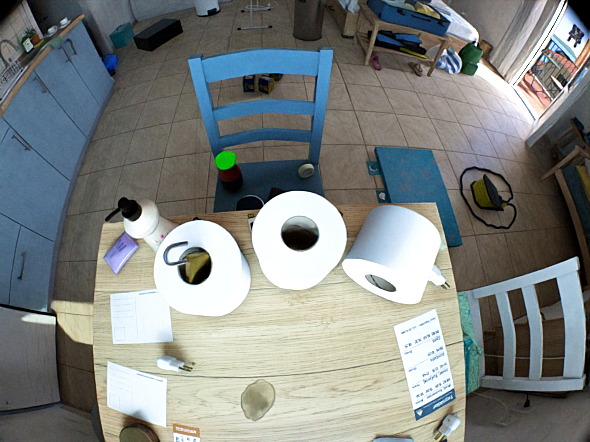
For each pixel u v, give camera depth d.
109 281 0.433
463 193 1.412
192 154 1.434
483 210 1.378
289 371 0.396
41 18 1.066
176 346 0.401
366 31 1.895
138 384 0.369
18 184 0.775
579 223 1.105
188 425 0.351
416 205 0.511
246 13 2.208
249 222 0.478
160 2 2.117
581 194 1.058
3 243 0.675
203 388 0.378
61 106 1.033
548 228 1.372
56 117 1.010
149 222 0.345
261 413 0.368
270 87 1.587
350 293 0.445
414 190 1.349
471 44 1.638
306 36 1.898
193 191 1.346
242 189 0.838
